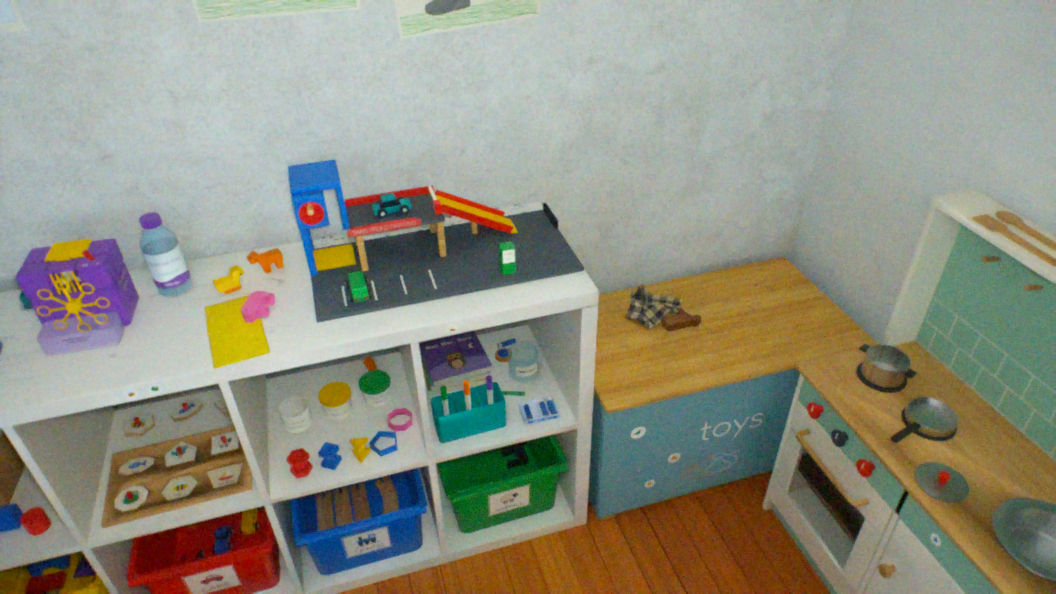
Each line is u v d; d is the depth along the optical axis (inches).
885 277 70.71
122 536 57.55
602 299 76.86
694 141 71.52
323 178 55.97
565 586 70.01
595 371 67.90
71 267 51.34
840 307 78.16
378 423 66.67
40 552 56.37
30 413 48.69
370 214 59.75
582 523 75.39
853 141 71.38
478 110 62.92
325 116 59.26
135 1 50.69
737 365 68.20
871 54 66.93
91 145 55.22
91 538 57.31
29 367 51.49
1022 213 55.25
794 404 67.24
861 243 73.07
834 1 67.20
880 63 66.08
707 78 67.88
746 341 70.95
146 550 65.82
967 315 60.66
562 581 70.44
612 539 74.11
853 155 71.76
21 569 70.52
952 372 63.41
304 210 54.90
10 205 55.95
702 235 78.91
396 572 70.73
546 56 61.95
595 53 63.12
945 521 51.28
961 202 56.49
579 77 63.96
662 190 73.80
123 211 58.80
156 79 53.93
